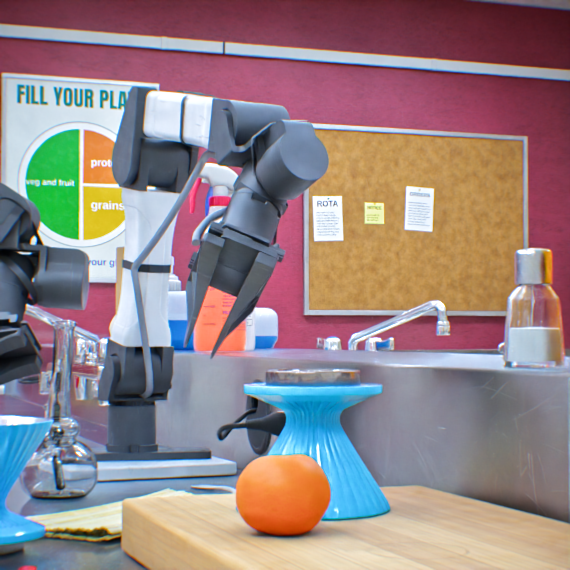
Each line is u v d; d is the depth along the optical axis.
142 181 1.579
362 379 1.304
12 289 1.479
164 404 2.045
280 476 0.836
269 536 0.848
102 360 2.132
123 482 1.534
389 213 6.222
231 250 1.297
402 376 1.215
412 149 6.276
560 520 0.954
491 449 1.053
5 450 1.023
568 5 6.538
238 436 1.685
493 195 6.422
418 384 1.182
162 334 1.628
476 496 1.076
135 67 5.826
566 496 0.947
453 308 6.325
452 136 6.353
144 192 1.586
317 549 0.797
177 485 1.503
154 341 1.623
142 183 1.580
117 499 1.376
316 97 6.126
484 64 6.416
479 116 6.427
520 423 1.010
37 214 1.536
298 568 0.732
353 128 6.162
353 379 0.960
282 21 6.079
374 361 1.340
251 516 0.842
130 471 1.553
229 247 1.294
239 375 1.684
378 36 6.249
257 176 1.329
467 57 6.414
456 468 1.110
